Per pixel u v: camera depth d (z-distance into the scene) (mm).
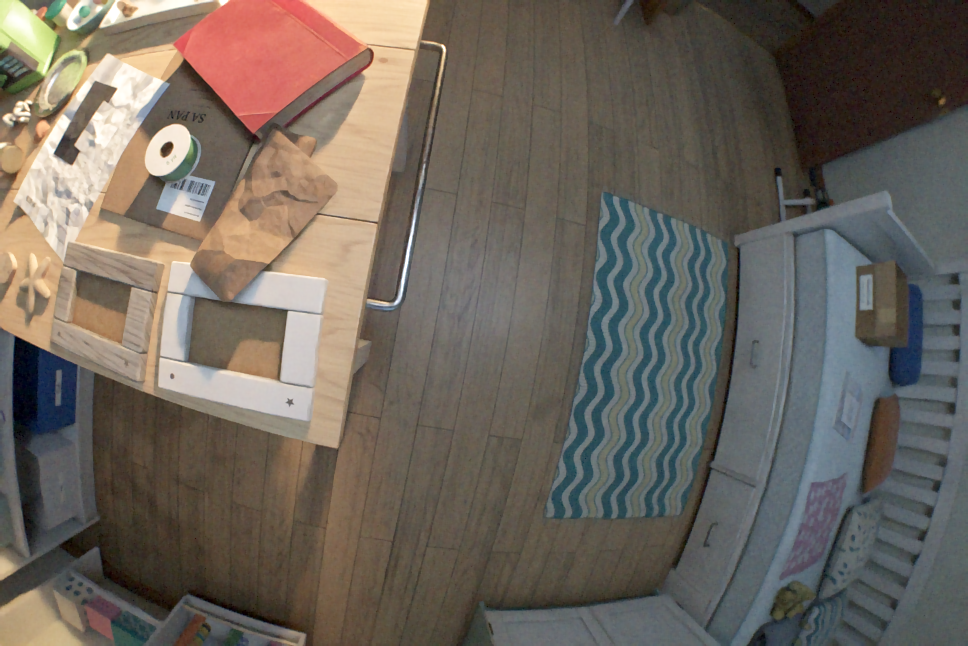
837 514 578
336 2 385
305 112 375
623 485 1086
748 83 1190
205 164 368
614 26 1193
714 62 1193
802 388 716
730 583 739
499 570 1074
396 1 385
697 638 680
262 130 348
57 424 899
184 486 1090
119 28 377
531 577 1071
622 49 1185
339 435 357
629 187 1147
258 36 340
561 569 1071
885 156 645
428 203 1142
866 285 581
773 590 571
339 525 1086
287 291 348
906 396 530
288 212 356
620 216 1137
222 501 1088
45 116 381
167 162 339
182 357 345
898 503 442
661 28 1199
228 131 370
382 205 377
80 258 351
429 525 1086
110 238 368
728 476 952
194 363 353
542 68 1173
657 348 1112
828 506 583
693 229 1137
